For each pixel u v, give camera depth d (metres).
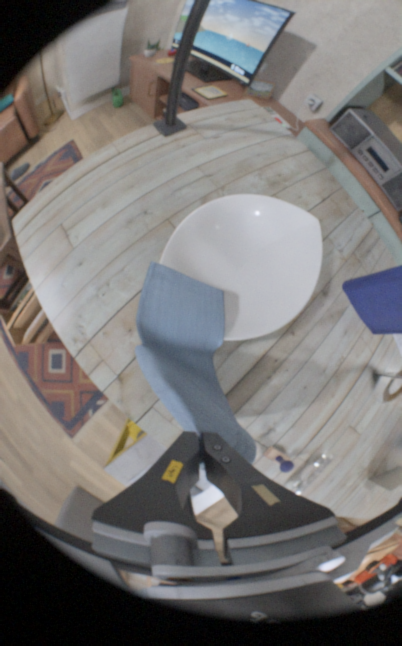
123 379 0.247
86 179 0.249
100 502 0.461
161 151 0.320
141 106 0.868
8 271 0.512
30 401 0.477
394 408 0.473
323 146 0.583
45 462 0.379
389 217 0.607
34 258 0.195
